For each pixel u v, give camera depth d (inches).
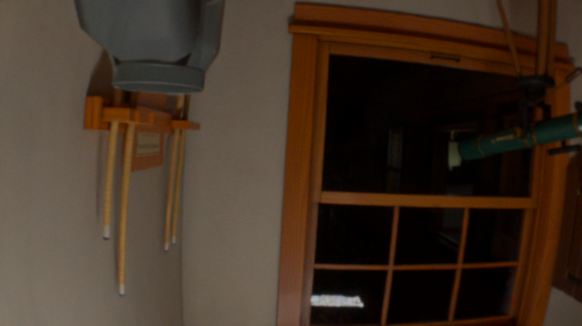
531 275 65.96
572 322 64.64
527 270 67.66
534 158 66.66
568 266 58.87
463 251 68.26
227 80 62.01
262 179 62.47
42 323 20.83
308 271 67.48
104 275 31.76
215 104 62.05
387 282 68.02
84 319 27.15
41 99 21.28
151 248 45.96
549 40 45.27
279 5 61.93
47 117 22.20
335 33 60.48
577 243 57.17
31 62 19.67
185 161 62.13
